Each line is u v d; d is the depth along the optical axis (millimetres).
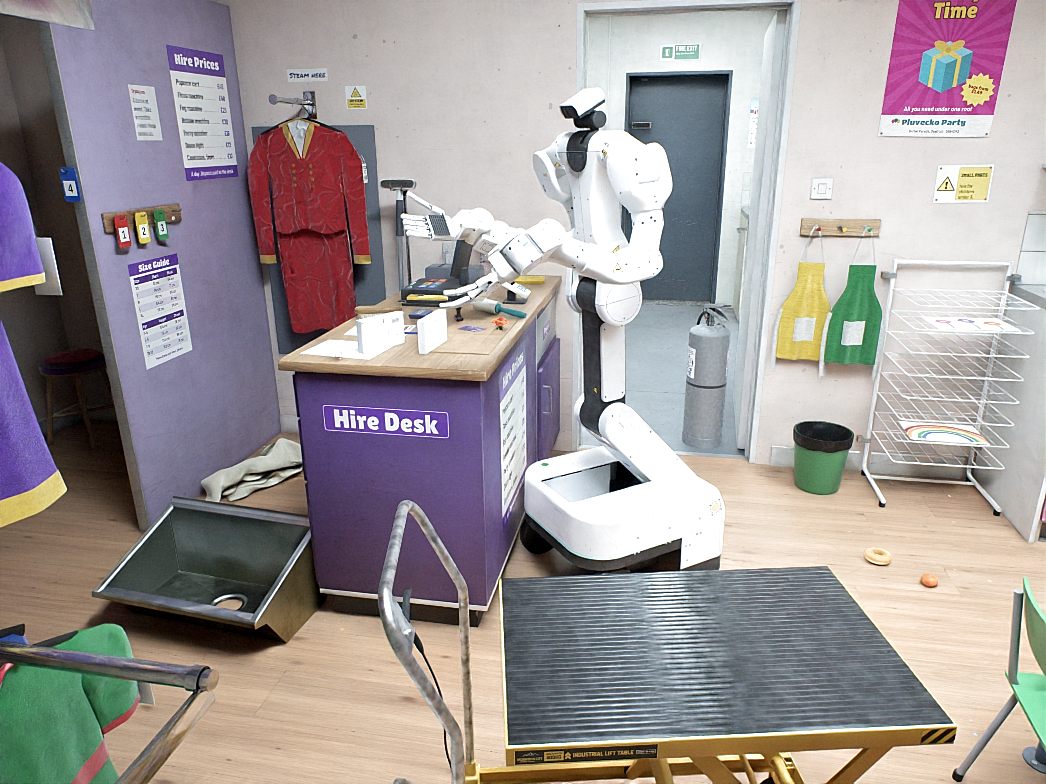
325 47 3326
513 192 3375
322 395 2189
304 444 2256
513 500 2669
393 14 3226
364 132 3404
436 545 1466
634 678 1252
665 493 2461
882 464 3442
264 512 2521
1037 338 2870
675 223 6899
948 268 3133
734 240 6650
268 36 3358
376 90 3344
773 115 3211
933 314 3203
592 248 1956
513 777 1690
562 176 2362
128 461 2900
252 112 3485
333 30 3295
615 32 6289
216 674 885
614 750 1127
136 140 2809
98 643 1215
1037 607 1500
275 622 2255
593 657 1305
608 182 2161
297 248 3552
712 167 6682
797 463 3285
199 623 2395
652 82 6550
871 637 1349
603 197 2182
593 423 2442
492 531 2346
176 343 3103
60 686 1134
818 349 3290
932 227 3094
